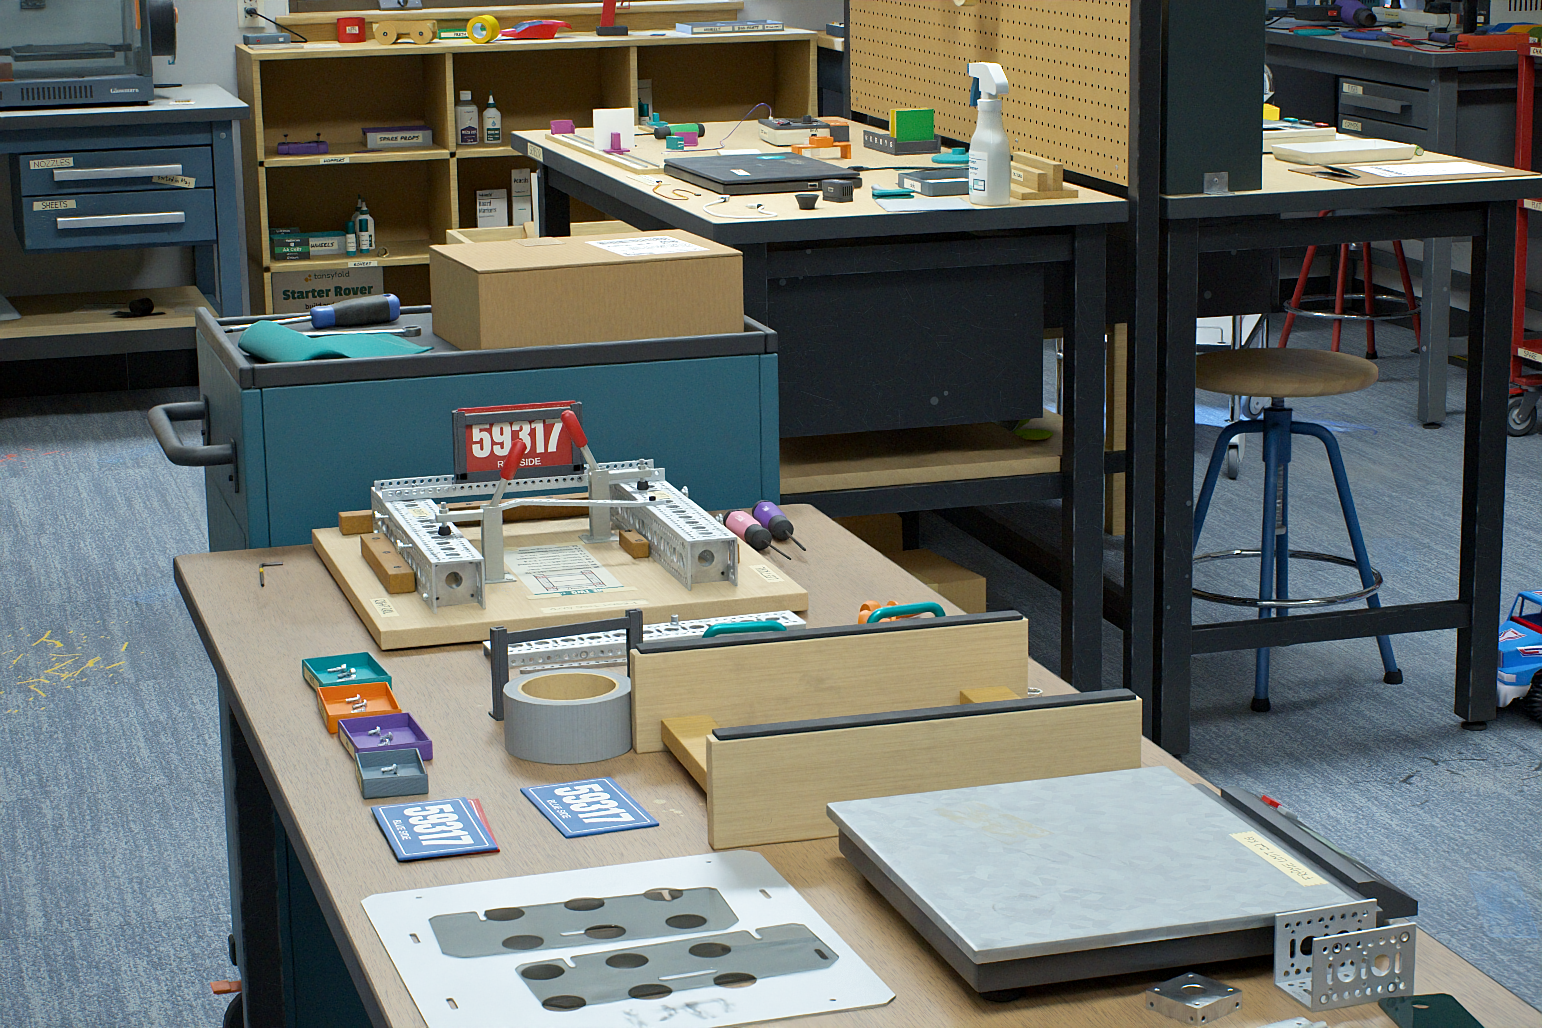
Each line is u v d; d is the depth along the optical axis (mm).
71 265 7915
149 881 4290
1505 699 4881
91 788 4709
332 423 3143
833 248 4397
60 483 6899
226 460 3190
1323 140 5047
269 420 3123
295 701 2549
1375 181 4613
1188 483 4634
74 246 7262
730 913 2035
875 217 4352
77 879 4303
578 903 2064
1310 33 7584
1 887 4276
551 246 3373
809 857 2148
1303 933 1897
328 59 7984
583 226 6482
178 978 3928
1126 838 2038
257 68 7604
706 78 8293
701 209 4435
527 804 2273
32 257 7881
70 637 5588
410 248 7991
